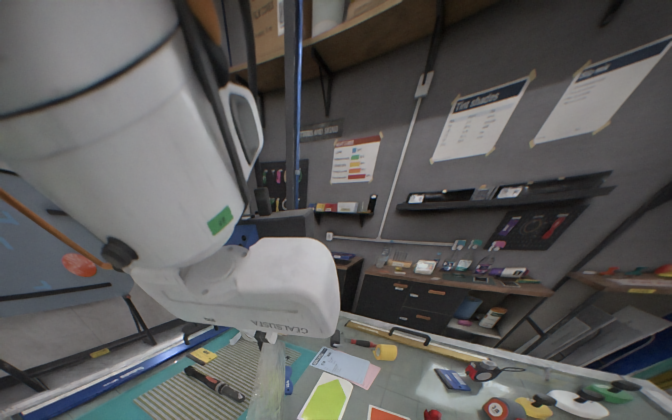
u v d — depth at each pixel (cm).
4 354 166.3
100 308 198.2
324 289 12.7
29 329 170.3
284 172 250.4
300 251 12.7
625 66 139.7
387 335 87.9
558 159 158.7
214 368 67.5
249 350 76.8
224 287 14.2
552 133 155.5
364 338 89.8
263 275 12.5
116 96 6.4
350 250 256.9
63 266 145.0
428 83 166.9
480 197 175.0
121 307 211.0
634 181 152.6
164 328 254.6
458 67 160.8
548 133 156.0
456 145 175.0
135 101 6.6
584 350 179.4
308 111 212.7
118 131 6.7
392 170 200.0
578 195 148.8
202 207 9.0
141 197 7.8
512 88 154.9
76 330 190.6
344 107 197.7
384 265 220.4
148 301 229.3
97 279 160.4
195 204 8.8
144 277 16.4
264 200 16.4
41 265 138.2
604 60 141.0
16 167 7.6
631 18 135.3
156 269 15.7
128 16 6.2
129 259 9.5
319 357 74.8
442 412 57.2
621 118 145.6
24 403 55.0
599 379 70.4
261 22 179.9
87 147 6.7
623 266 169.6
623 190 155.2
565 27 141.8
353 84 188.8
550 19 142.7
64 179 7.3
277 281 12.0
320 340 87.2
